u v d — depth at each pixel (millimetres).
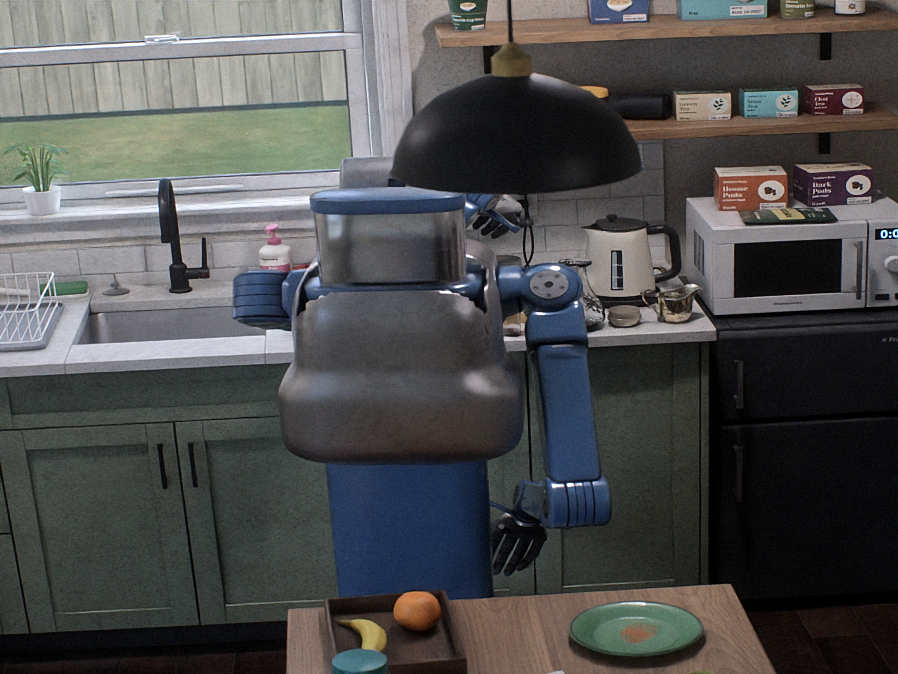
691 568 4331
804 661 4213
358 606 3055
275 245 4492
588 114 2278
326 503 4217
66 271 4588
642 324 4129
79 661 4346
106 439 4115
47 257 4571
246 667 4291
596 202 4599
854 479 4336
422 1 4388
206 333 4513
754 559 4404
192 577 4264
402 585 3477
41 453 4128
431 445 3288
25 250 4572
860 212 4300
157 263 4594
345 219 3216
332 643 2890
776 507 4352
